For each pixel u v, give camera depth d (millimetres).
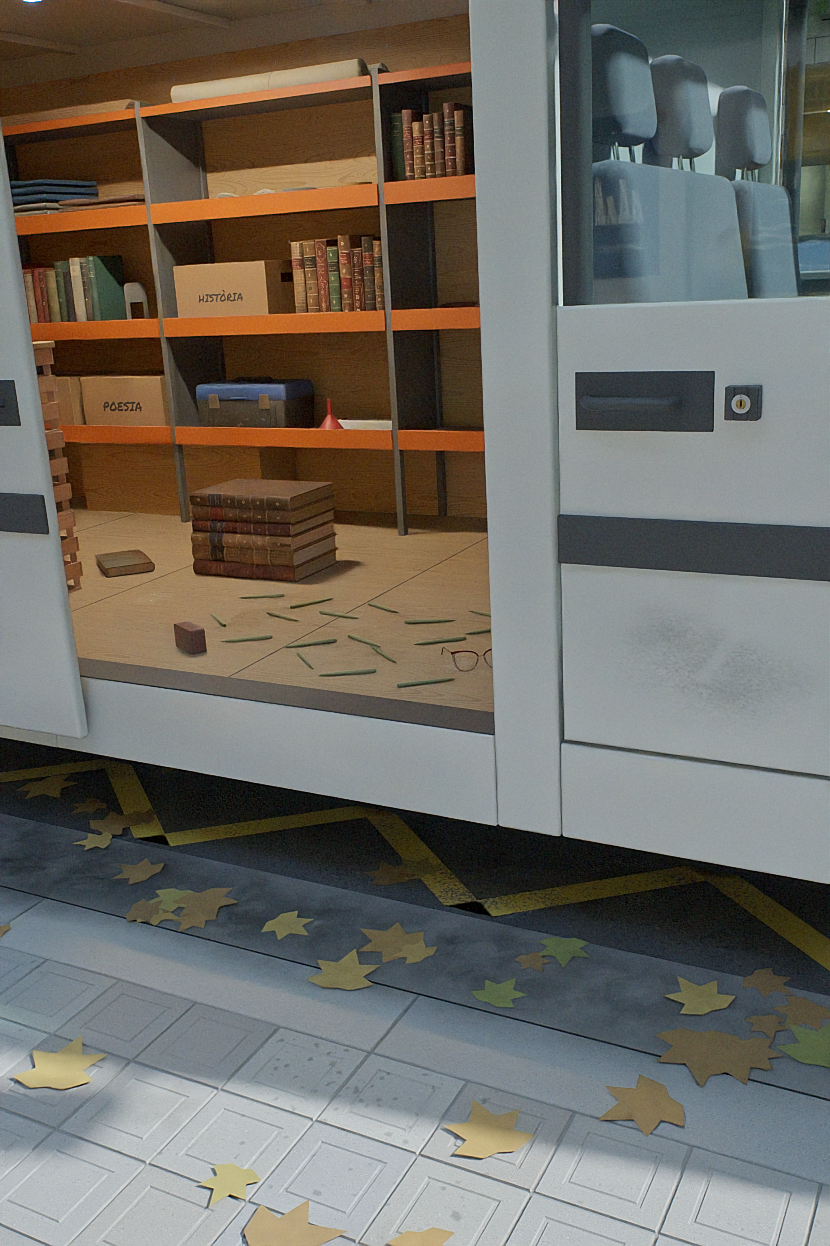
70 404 4650
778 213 3183
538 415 2095
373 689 2614
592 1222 1781
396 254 3878
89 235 4768
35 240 4902
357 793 2524
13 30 4184
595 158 2290
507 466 2150
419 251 4016
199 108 3969
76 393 4662
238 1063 2185
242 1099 2089
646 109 2231
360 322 3918
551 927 2571
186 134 4325
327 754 2532
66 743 2899
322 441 4116
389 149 3777
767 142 3165
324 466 4563
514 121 1968
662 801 2202
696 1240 1738
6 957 2574
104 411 4581
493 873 2811
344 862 2903
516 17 1919
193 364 4478
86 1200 1879
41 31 4226
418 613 3166
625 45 2144
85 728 2801
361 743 2481
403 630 3026
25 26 4131
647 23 2495
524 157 1978
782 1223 1762
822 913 2566
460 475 4305
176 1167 1938
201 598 3434
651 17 2515
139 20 4137
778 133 3515
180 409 4433
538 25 1907
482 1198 1841
